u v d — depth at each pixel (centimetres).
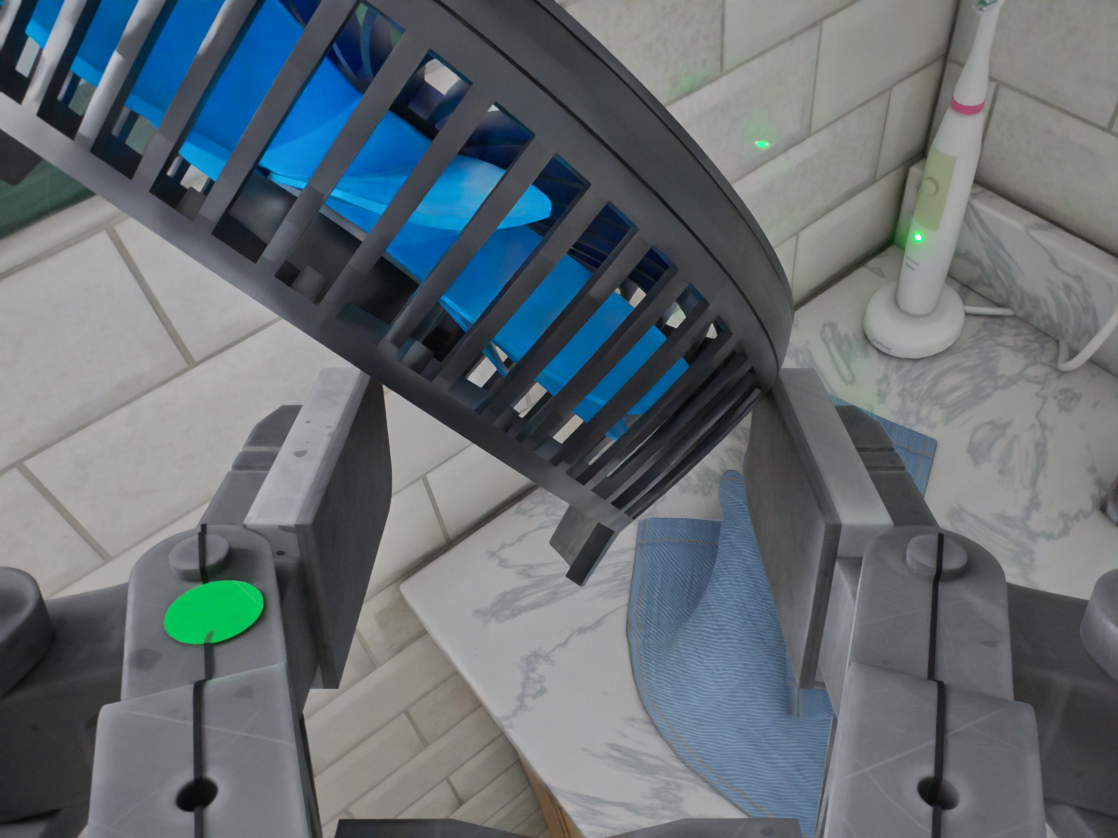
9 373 34.1
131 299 35.5
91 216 32.6
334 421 10.8
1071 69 54.4
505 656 52.9
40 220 30.8
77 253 33.2
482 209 7.2
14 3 7.1
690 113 48.9
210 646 7.4
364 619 57.7
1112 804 8.3
